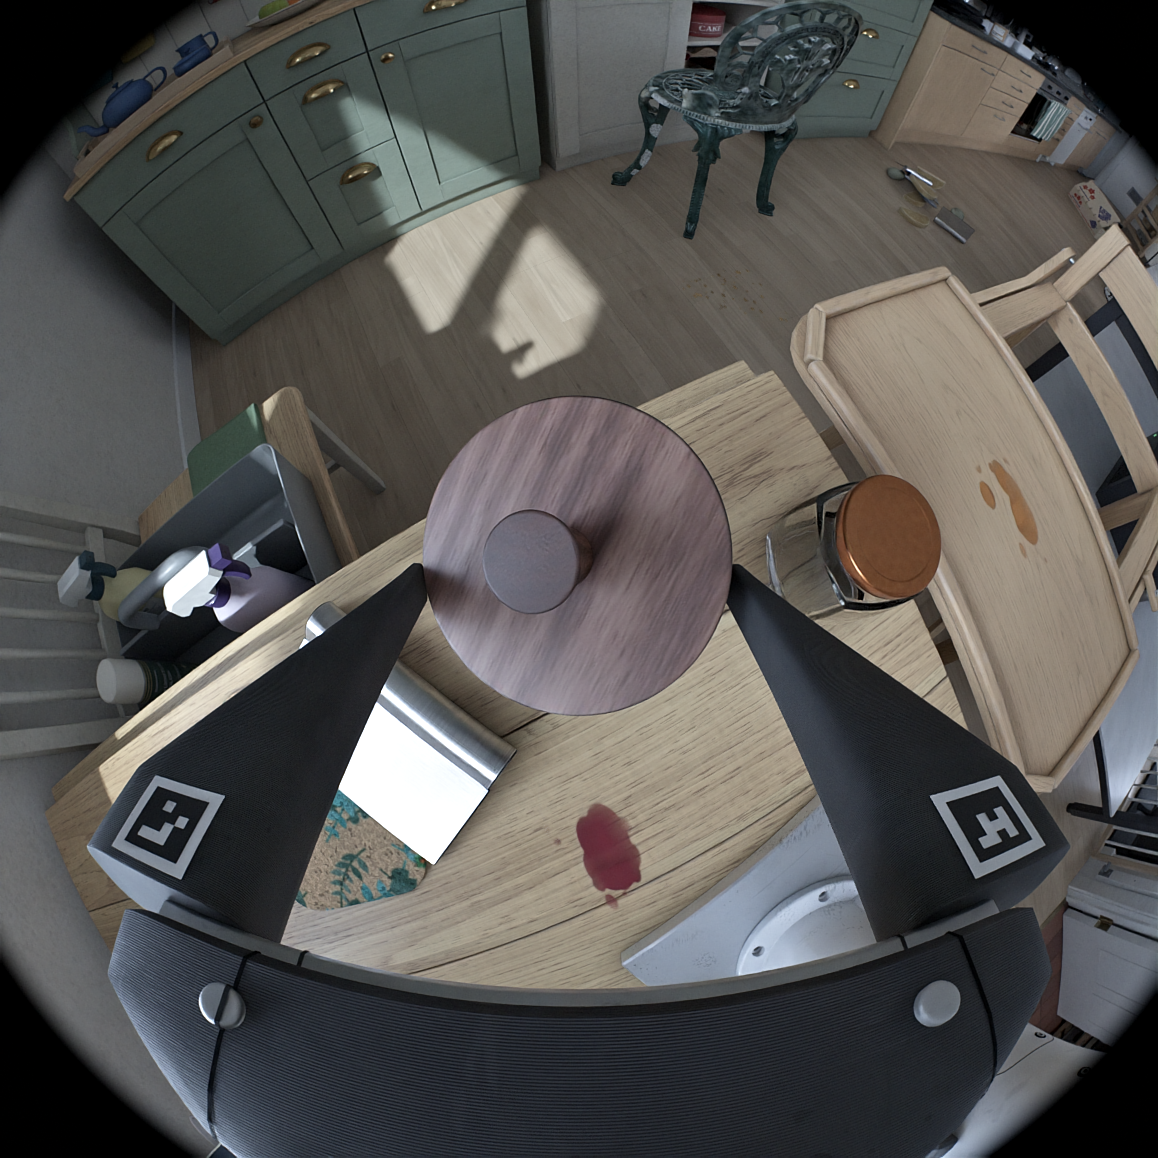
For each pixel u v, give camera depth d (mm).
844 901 258
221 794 61
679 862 292
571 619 140
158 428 941
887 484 222
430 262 1217
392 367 1160
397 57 625
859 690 92
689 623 133
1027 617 315
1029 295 390
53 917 209
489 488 143
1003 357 352
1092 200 1271
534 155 1144
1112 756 760
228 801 61
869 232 1254
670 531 132
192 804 58
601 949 281
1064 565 322
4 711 288
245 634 343
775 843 281
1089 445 897
